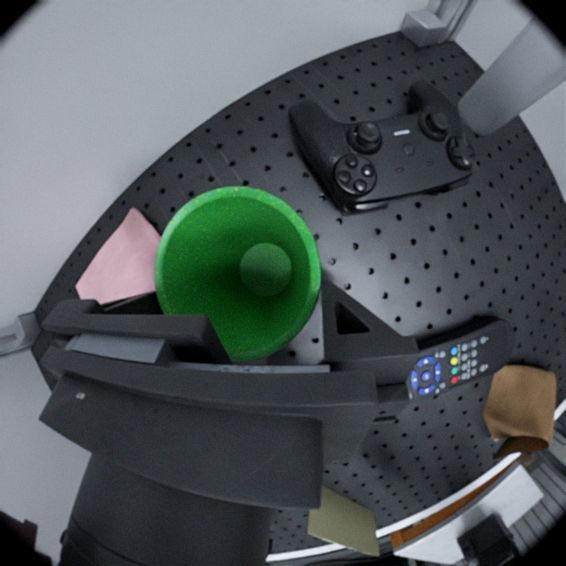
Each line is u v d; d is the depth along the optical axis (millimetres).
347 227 202
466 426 196
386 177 153
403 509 213
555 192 160
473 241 186
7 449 142
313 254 104
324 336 80
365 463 214
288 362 216
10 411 183
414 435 205
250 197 108
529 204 170
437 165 147
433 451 203
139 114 151
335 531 163
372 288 203
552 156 145
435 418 201
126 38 82
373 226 199
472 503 215
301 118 160
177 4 77
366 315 85
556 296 170
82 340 63
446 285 193
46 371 274
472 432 195
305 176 214
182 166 217
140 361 54
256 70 176
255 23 120
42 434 214
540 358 177
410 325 200
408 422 205
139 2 62
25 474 143
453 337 178
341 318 98
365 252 201
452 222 188
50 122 96
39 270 214
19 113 70
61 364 52
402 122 144
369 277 202
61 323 68
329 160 157
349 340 77
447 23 128
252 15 111
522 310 180
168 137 200
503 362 168
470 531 205
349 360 71
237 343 122
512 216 176
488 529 178
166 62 119
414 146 146
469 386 194
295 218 104
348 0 117
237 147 209
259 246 206
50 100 82
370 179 151
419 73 177
